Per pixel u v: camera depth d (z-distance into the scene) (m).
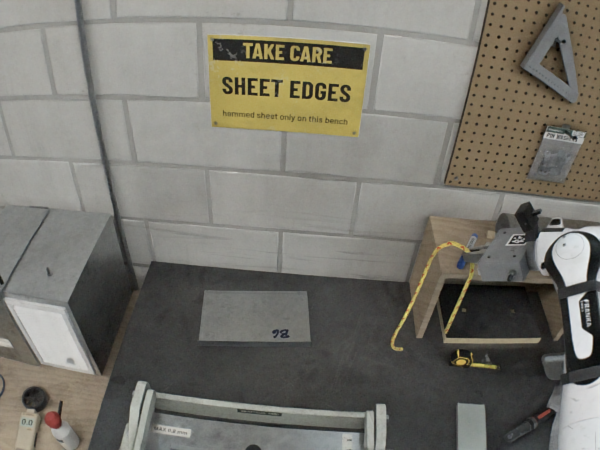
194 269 1.462
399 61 1.034
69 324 1.114
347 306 1.382
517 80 1.015
